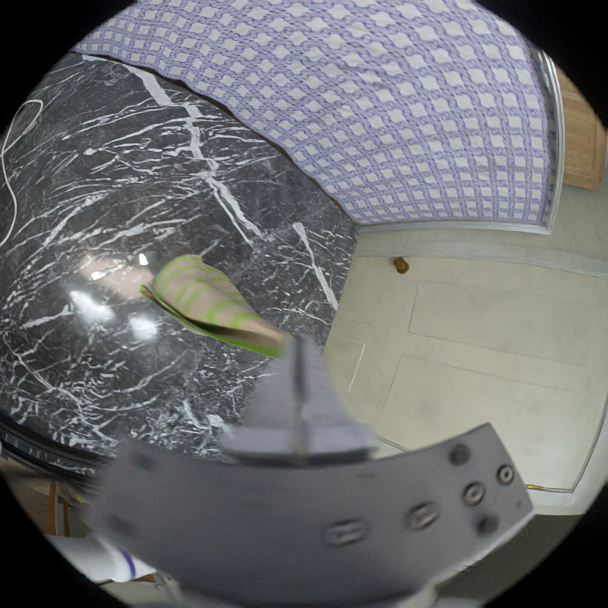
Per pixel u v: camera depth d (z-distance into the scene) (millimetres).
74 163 183
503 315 517
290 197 655
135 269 379
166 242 424
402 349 776
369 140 446
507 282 530
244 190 541
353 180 642
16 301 126
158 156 349
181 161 396
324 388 82
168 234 423
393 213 744
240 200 539
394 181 578
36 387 163
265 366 678
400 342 792
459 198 498
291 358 103
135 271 380
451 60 115
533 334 409
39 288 188
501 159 272
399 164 495
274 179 601
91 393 299
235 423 615
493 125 205
